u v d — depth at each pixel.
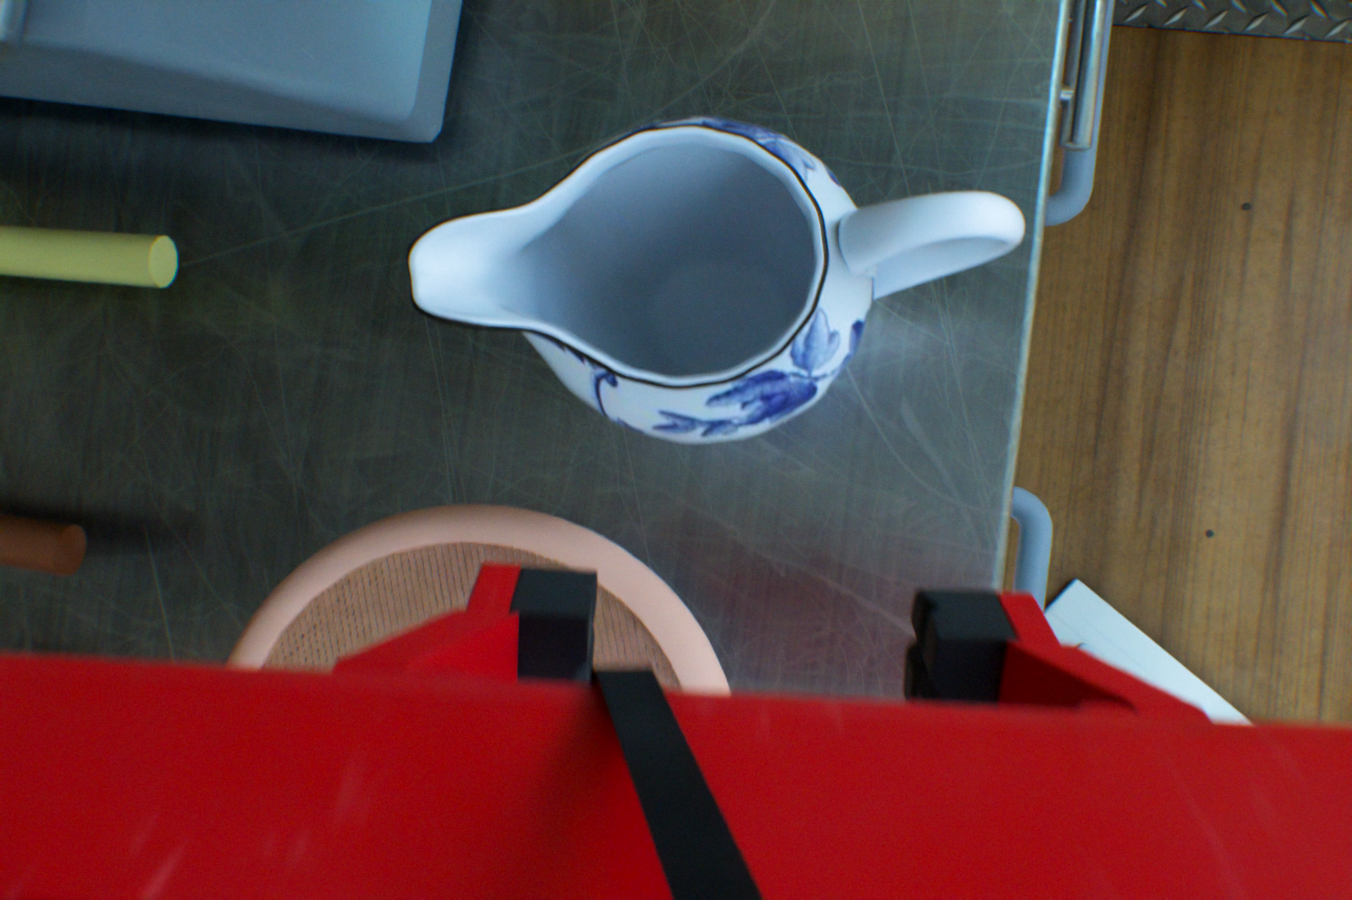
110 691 0.126
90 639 0.449
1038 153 0.430
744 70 0.440
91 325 0.455
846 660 0.427
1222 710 1.270
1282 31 1.311
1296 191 1.303
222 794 0.112
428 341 0.445
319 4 0.396
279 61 0.392
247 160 0.453
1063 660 0.162
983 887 0.107
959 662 0.169
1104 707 0.150
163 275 0.413
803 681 0.428
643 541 0.435
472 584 0.393
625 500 0.436
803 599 0.429
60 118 0.460
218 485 0.448
